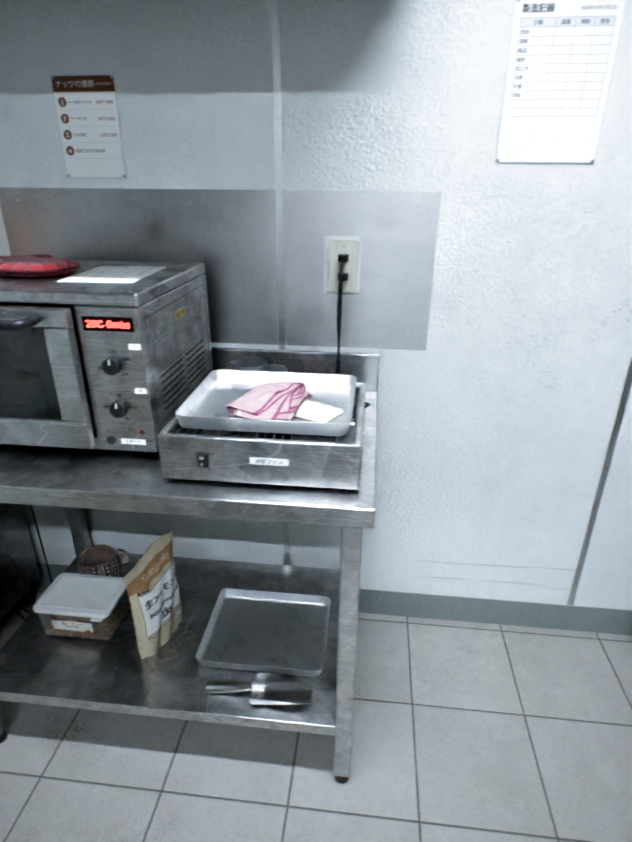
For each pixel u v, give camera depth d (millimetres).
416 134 1196
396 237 1289
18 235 1386
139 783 1273
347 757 1229
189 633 1437
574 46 1098
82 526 1687
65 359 962
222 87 1199
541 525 1575
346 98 1182
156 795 1248
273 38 1150
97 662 1348
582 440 1452
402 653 1630
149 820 1199
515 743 1371
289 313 1394
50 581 1745
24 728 1398
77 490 962
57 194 1333
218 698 1257
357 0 1108
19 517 1686
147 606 1311
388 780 1284
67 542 1797
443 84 1152
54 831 1178
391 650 1641
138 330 950
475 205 1243
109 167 1291
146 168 1286
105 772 1296
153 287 996
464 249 1285
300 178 1259
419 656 1621
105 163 1288
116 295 928
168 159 1273
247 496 946
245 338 1435
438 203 1249
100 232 1360
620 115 1141
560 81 1125
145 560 1318
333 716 1217
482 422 1462
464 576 1680
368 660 1606
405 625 1734
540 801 1242
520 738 1383
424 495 1575
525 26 1094
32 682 1293
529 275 1293
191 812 1215
